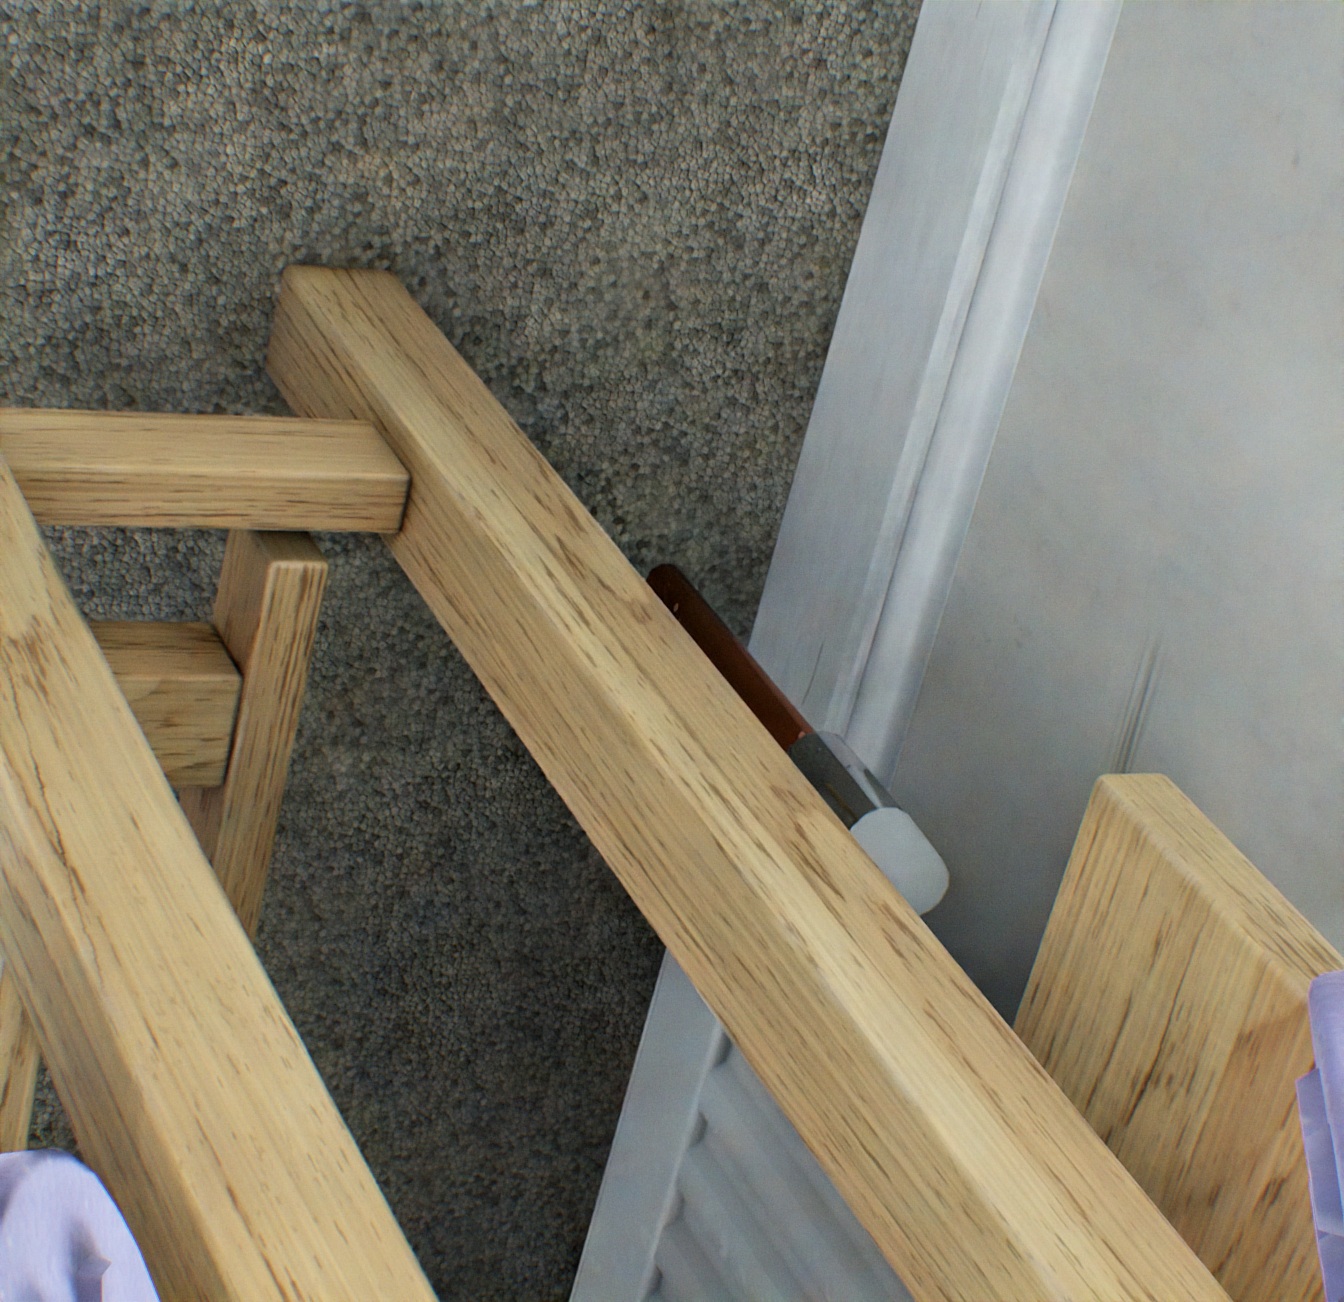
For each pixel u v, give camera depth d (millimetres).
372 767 1170
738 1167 1059
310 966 1205
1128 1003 774
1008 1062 715
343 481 938
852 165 1123
